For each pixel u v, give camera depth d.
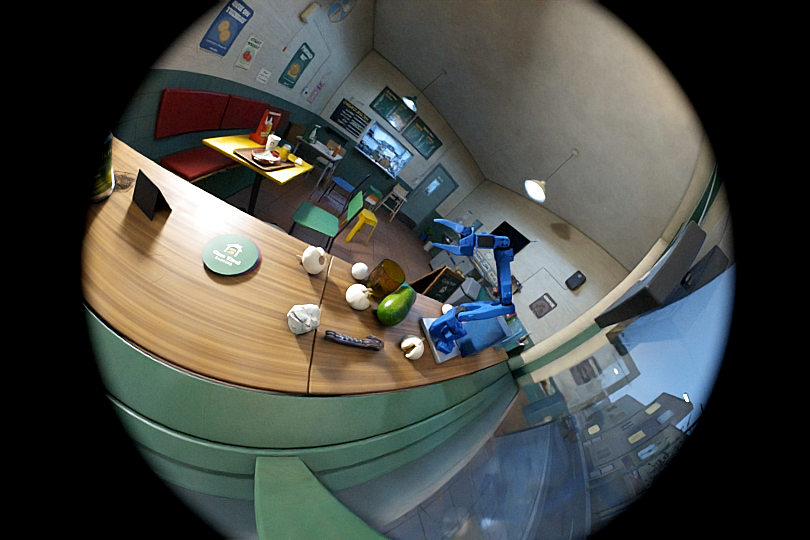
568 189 1.523
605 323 0.262
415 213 4.619
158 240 0.070
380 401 0.210
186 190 0.124
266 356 0.143
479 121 2.024
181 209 0.112
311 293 0.258
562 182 1.544
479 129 2.247
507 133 1.753
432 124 2.899
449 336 0.386
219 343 0.105
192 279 0.107
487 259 3.180
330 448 0.111
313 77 1.166
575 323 0.560
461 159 3.627
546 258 2.216
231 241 0.176
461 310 0.363
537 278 2.237
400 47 1.229
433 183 6.909
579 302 1.586
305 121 2.001
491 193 3.761
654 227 0.488
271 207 1.351
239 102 0.556
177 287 0.085
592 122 0.560
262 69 0.486
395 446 0.156
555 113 0.829
